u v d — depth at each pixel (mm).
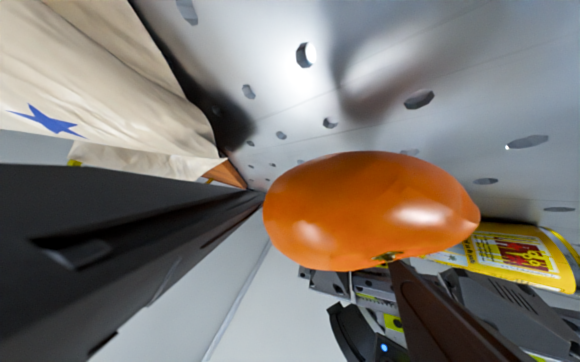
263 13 64
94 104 72
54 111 71
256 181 291
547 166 85
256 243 728
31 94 65
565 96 58
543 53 51
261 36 72
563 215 115
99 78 67
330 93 86
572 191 94
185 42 87
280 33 69
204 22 74
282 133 147
